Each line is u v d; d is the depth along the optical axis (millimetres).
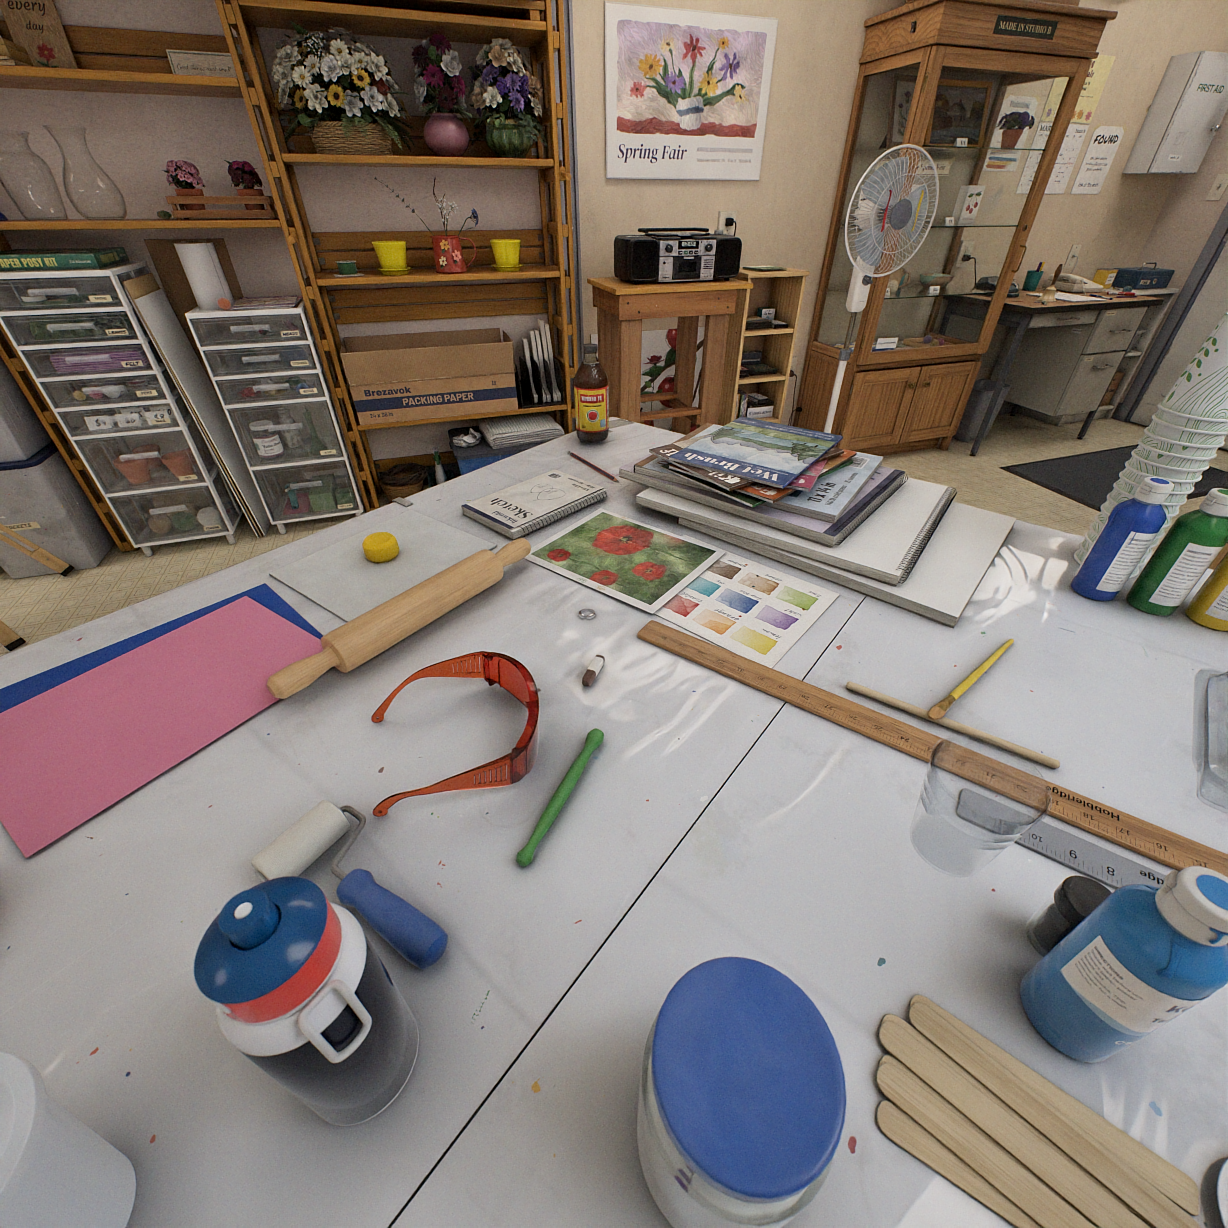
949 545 844
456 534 896
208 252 1887
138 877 447
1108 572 731
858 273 2257
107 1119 329
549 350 2511
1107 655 666
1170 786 518
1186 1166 314
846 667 648
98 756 539
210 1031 364
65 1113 271
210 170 1942
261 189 1852
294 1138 323
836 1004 377
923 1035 361
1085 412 3545
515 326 2536
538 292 2467
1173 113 2788
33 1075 252
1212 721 583
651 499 937
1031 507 2604
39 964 396
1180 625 713
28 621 1891
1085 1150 316
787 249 2665
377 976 294
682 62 2128
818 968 395
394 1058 319
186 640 681
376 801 503
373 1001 288
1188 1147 321
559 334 2574
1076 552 852
